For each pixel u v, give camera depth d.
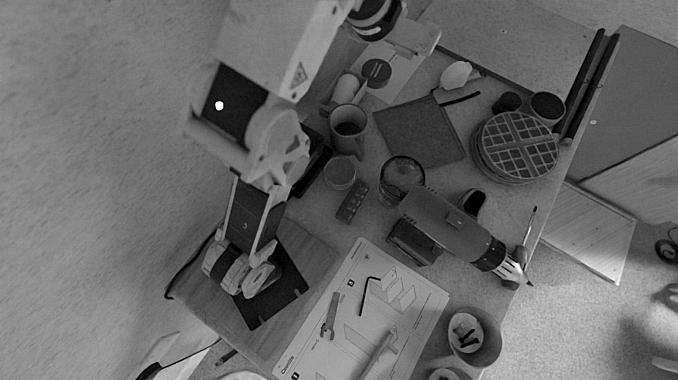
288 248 0.521
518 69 0.675
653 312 1.176
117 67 0.268
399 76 0.681
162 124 0.349
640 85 0.937
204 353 1.075
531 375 1.091
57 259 0.326
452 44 0.699
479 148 0.587
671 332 1.151
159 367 0.714
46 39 0.215
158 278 0.534
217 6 0.324
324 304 0.503
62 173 0.278
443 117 0.634
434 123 0.628
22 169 0.248
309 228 0.551
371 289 0.513
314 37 0.181
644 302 1.189
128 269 0.444
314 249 0.522
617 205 1.319
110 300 0.448
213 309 0.484
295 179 0.286
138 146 0.336
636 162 1.127
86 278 0.380
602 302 1.186
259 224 0.319
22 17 0.198
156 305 0.584
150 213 0.417
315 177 0.571
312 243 0.525
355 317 0.497
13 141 0.231
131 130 0.317
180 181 0.436
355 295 0.509
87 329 0.439
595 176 1.273
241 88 0.193
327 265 0.512
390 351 0.480
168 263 0.535
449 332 0.456
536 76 0.669
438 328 0.494
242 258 0.353
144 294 0.522
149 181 0.381
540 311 1.170
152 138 0.347
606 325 1.156
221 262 0.349
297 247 0.522
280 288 0.489
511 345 1.125
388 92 0.664
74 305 0.388
